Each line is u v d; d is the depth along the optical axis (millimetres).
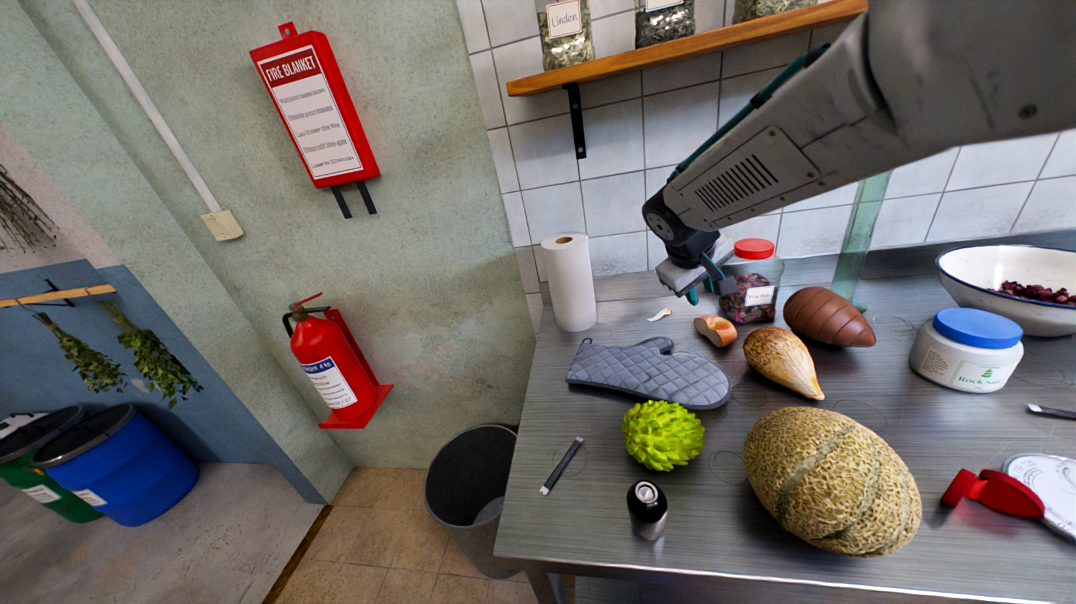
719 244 504
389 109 791
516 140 777
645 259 874
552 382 704
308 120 787
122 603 1304
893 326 654
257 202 976
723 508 442
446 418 1347
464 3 664
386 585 1181
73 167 859
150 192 1002
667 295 896
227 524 1512
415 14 691
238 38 765
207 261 1121
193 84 833
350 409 1136
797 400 557
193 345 1069
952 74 132
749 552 398
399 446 1500
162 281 1009
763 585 379
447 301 1050
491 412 1285
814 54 185
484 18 672
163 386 1212
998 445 443
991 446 444
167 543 1489
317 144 813
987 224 716
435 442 1442
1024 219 701
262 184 944
